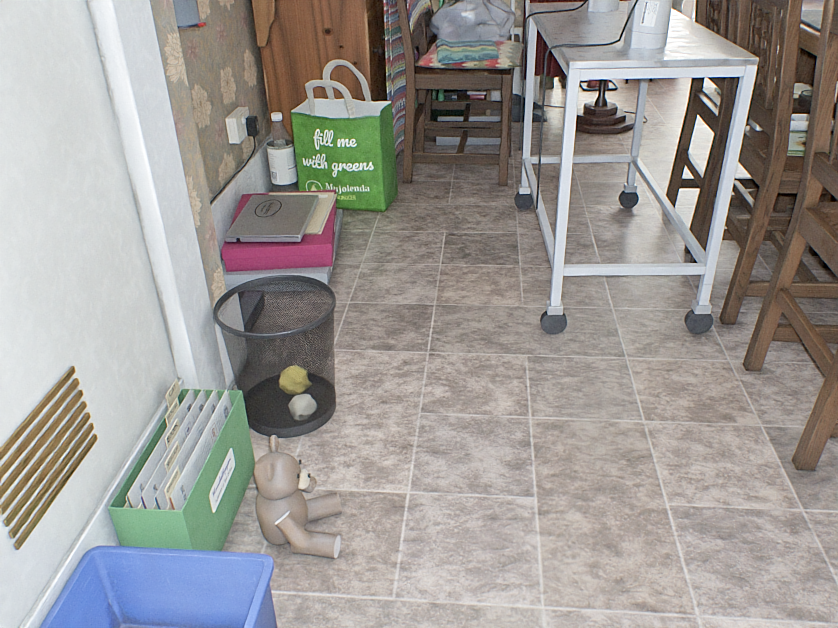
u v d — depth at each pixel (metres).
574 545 1.343
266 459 1.289
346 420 1.673
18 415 0.980
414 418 1.673
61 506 1.086
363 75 2.730
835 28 1.361
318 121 2.577
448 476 1.507
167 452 1.280
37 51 1.003
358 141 2.582
